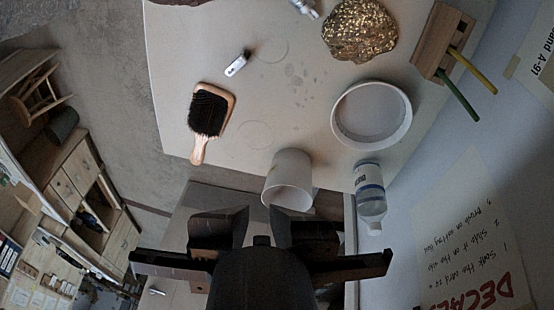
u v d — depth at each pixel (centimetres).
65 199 147.6
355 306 54.7
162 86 45.0
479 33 28.3
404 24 31.0
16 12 52.5
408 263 41.6
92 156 180.3
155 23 35.4
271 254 11.4
